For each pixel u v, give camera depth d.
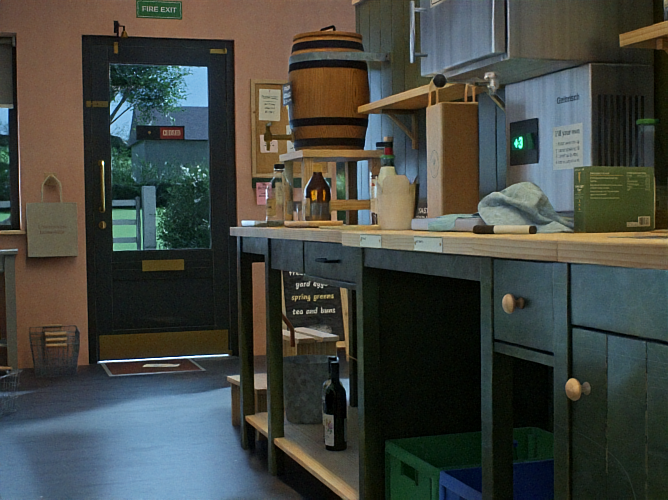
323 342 4.395
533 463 2.315
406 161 3.787
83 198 6.539
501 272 1.828
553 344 1.661
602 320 1.526
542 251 1.621
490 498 1.884
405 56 3.769
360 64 3.952
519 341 1.770
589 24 2.234
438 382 2.620
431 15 2.467
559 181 2.371
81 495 3.466
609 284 1.506
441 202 2.752
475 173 2.763
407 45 3.748
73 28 6.485
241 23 6.823
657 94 2.332
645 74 2.282
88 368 6.417
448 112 2.741
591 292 1.553
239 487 3.549
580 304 1.583
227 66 6.833
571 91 2.311
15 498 3.434
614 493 1.505
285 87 4.017
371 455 2.551
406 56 3.760
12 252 6.067
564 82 2.338
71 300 6.536
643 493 1.435
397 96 3.393
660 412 1.394
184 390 5.558
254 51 6.857
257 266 6.910
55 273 6.499
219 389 5.576
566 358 1.617
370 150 3.931
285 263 3.478
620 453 1.488
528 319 1.738
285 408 3.985
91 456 4.037
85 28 6.508
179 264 6.773
